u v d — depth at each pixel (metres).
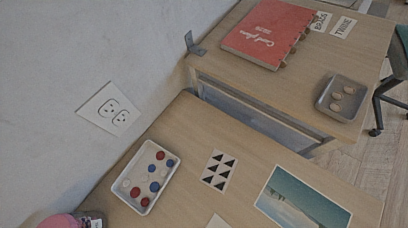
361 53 0.334
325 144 0.304
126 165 0.368
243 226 0.298
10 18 0.143
